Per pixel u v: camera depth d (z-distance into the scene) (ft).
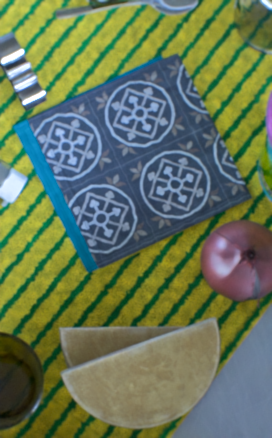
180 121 3.037
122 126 3.032
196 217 2.980
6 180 2.832
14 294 2.940
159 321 2.929
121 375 2.631
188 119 3.039
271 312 2.952
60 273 2.953
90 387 2.635
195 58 3.089
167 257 2.966
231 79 3.077
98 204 2.984
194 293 2.946
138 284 2.950
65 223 2.976
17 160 3.019
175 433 2.880
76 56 3.086
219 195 2.993
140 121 3.036
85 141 3.022
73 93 3.063
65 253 2.965
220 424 2.887
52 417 2.872
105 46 3.093
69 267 2.957
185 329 2.631
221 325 2.929
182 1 3.114
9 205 2.992
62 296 2.940
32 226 2.980
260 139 3.040
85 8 3.091
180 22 3.112
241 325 2.929
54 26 3.104
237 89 3.071
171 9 3.108
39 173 3.005
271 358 2.925
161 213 2.981
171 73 3.067
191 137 3.028
